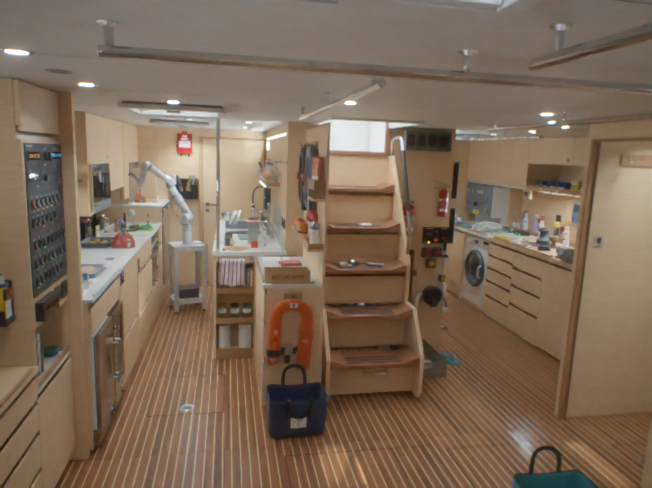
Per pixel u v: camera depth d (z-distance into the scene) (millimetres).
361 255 4091
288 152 4242
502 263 5409
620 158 3253
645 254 3415
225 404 3534
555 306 4532
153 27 1091
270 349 3299
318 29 1053
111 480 2686
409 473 2841
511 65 1369
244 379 3932
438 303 4742
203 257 5453
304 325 3306
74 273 2673
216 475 2760
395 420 3406
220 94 2357
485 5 728
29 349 2216
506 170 6024
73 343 2735
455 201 7059
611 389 3559
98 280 3147
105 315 3084
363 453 3015
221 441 3084
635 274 3428
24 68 1766
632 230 3363
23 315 2187
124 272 3647
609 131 3048
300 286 3320
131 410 3406
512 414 3547
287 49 1270
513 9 732
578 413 3543
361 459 2955
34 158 2174
